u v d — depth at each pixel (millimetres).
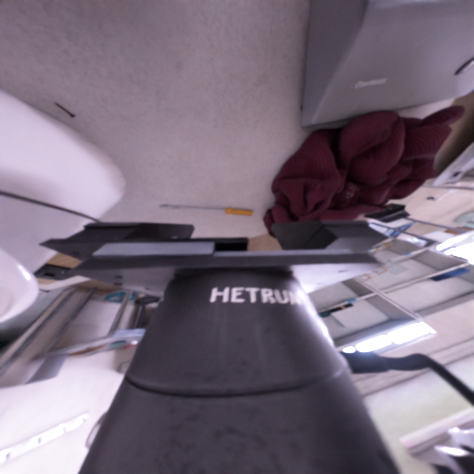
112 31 126
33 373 1045
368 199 372
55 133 110
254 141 228
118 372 1492
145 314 2216
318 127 236
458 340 2696
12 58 124
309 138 232
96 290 1772
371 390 2333
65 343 1277
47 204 57
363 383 2416
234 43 148
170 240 52
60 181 91
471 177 1500
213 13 131
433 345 2697
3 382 929
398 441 1459
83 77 141
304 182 273
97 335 1519
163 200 270
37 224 73
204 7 128
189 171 239
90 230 63
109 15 120
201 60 151
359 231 65
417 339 2865
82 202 111
